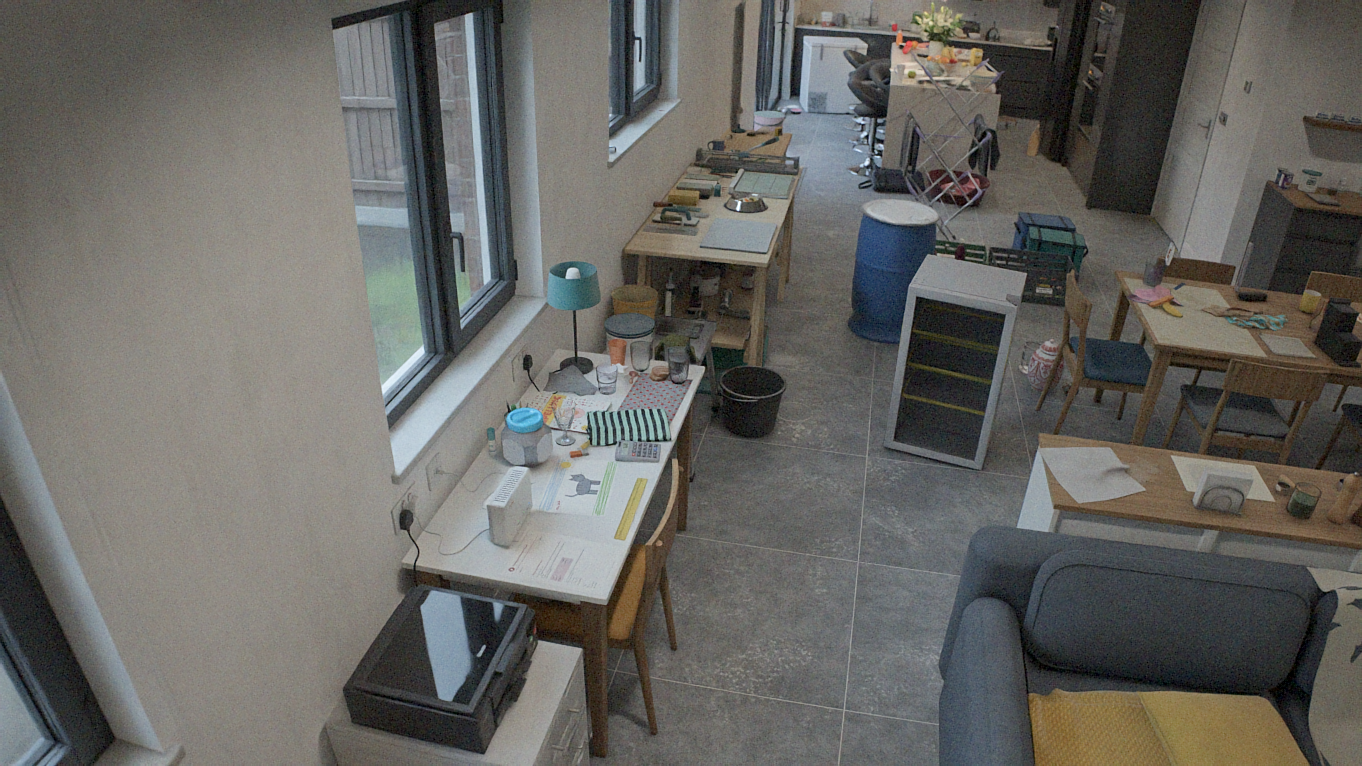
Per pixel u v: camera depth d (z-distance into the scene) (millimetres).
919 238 5070
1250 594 2343
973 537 2683
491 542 2565
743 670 3151
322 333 2000
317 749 2171
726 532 3821
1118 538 2709
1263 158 5747
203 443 1640
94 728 1531
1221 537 2626
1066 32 8801
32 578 1392
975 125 6359
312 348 1968
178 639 1621
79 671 1512
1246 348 3773
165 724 1600
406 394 2693
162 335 1494
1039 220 6655
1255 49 5785
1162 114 7413
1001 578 2612
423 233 2706
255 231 1709
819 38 10740
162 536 1552
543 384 3359
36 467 1260
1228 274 4550
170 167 1451
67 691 1461
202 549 1669
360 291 2138
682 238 4556
